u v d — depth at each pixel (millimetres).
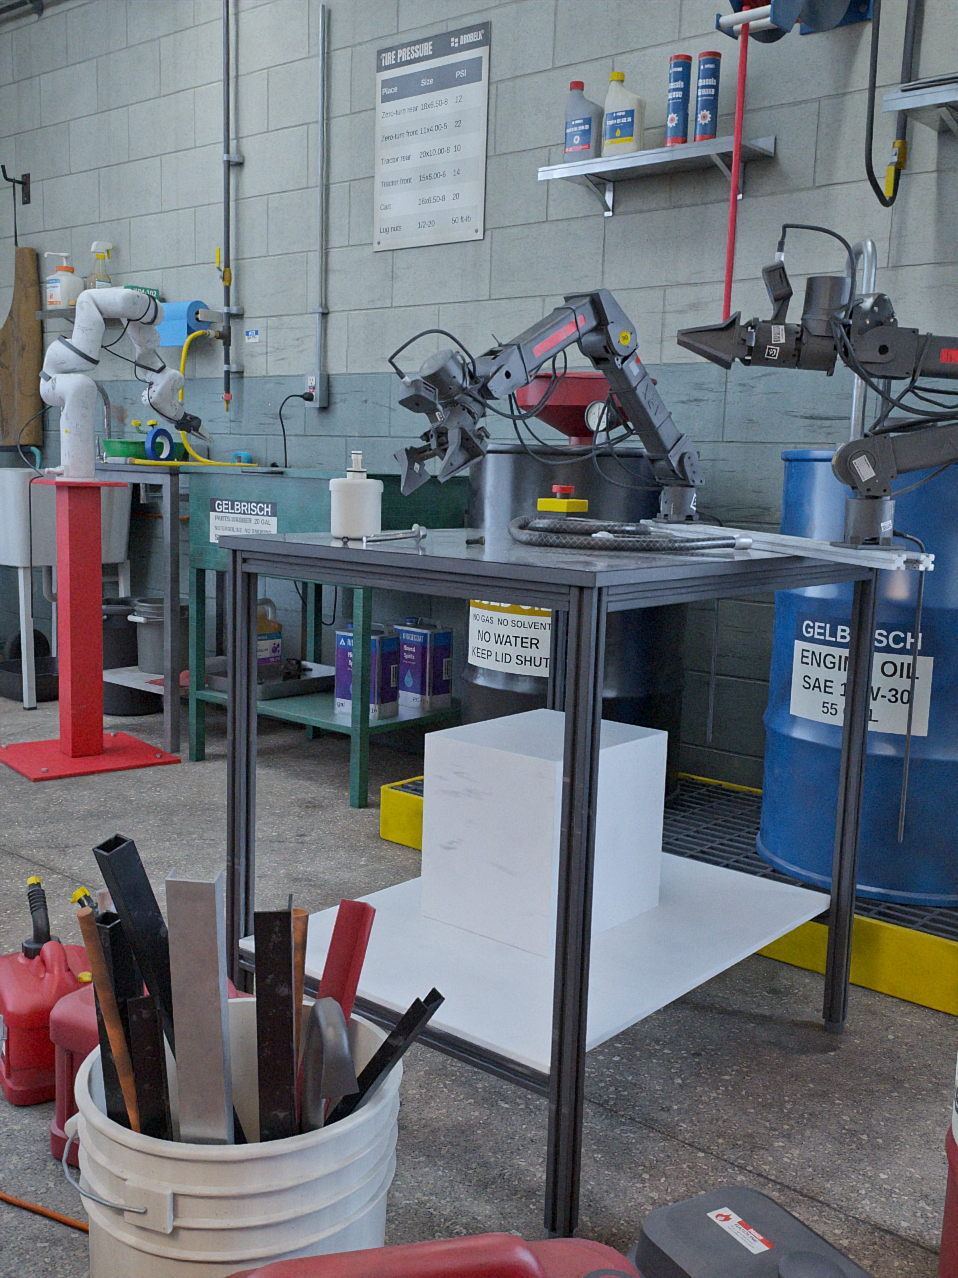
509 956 1834
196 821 3240
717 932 1958
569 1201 1516
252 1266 1071
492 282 3707
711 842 2792
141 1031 1051
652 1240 1223
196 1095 1041
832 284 1580
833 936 2119
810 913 2061
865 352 1579
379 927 1930
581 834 1446
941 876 2397
